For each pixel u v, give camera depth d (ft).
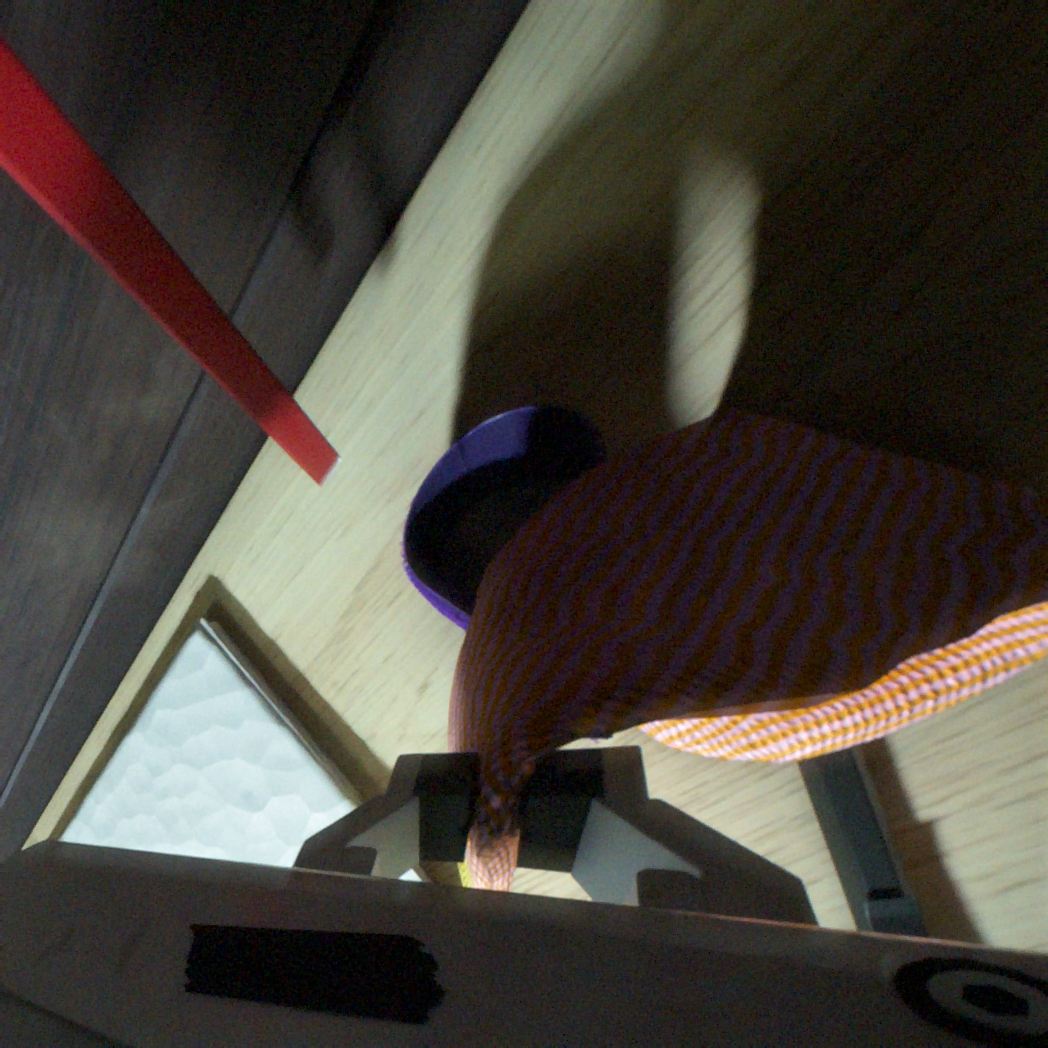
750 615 0.266
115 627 0.894
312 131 0.465
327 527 0.689
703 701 0.231
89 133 0.392
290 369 0.658
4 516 0.612
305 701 0.766
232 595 0.812
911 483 0.315
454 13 0.451
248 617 0.801
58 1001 0.235
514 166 0.495
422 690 0.652
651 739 0.516
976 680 0.366
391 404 0.607
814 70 0.378
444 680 0.632
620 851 0.230
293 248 0.539
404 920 0.194
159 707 0.916
